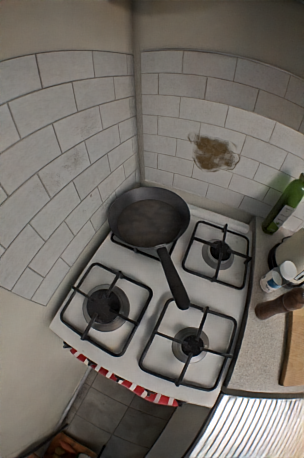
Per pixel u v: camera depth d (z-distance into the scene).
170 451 0.334
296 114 0.244
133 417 0.622
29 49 0.087
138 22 0.189
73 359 0.585
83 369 0.732
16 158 0.188
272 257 0.440
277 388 0.204
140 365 0.287
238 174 0.486
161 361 0.306
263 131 0.337
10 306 0.242
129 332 0.350
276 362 0.253
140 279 0.442
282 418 0.198
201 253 0.495
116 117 0.388
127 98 0.384
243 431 0.210
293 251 0.341
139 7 0.142
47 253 0.336
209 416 0.304
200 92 0.331
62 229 0.368
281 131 0.306
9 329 0.236
